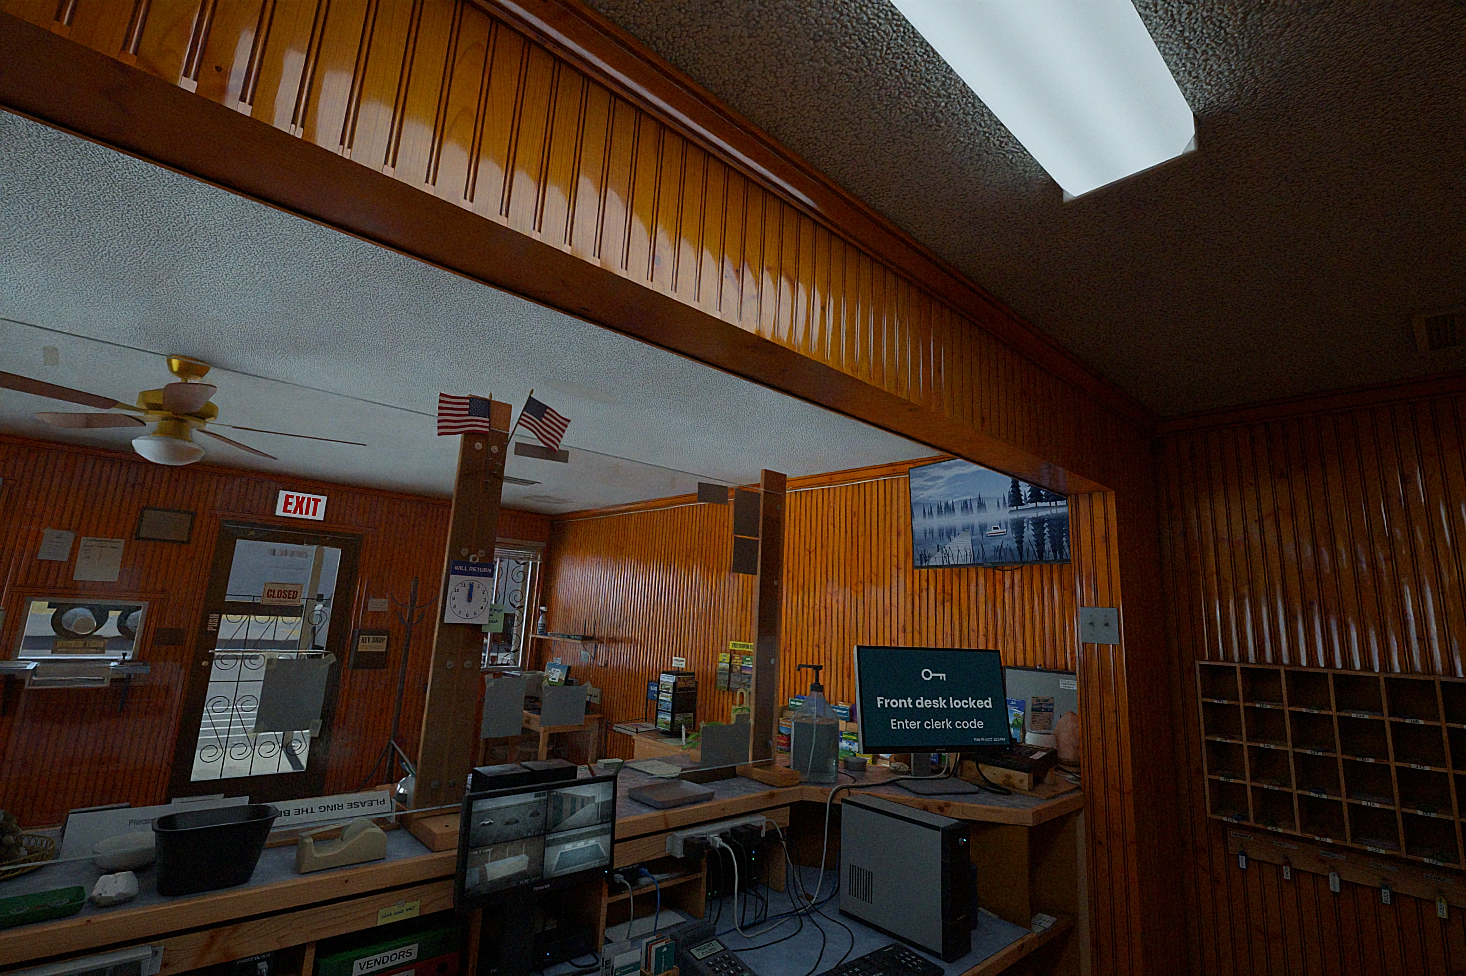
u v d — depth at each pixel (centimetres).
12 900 100.6
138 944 103.4
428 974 132.4
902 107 106.5
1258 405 229.1
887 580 364.6
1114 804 206.0
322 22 72.4
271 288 195.0
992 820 189.6
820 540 404.6
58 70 61.6
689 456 380.0
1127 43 86.7
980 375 166.5
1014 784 210.3
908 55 96.6
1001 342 176.6
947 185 125.0
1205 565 236.1
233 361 259.6
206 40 65.0
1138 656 219.9
